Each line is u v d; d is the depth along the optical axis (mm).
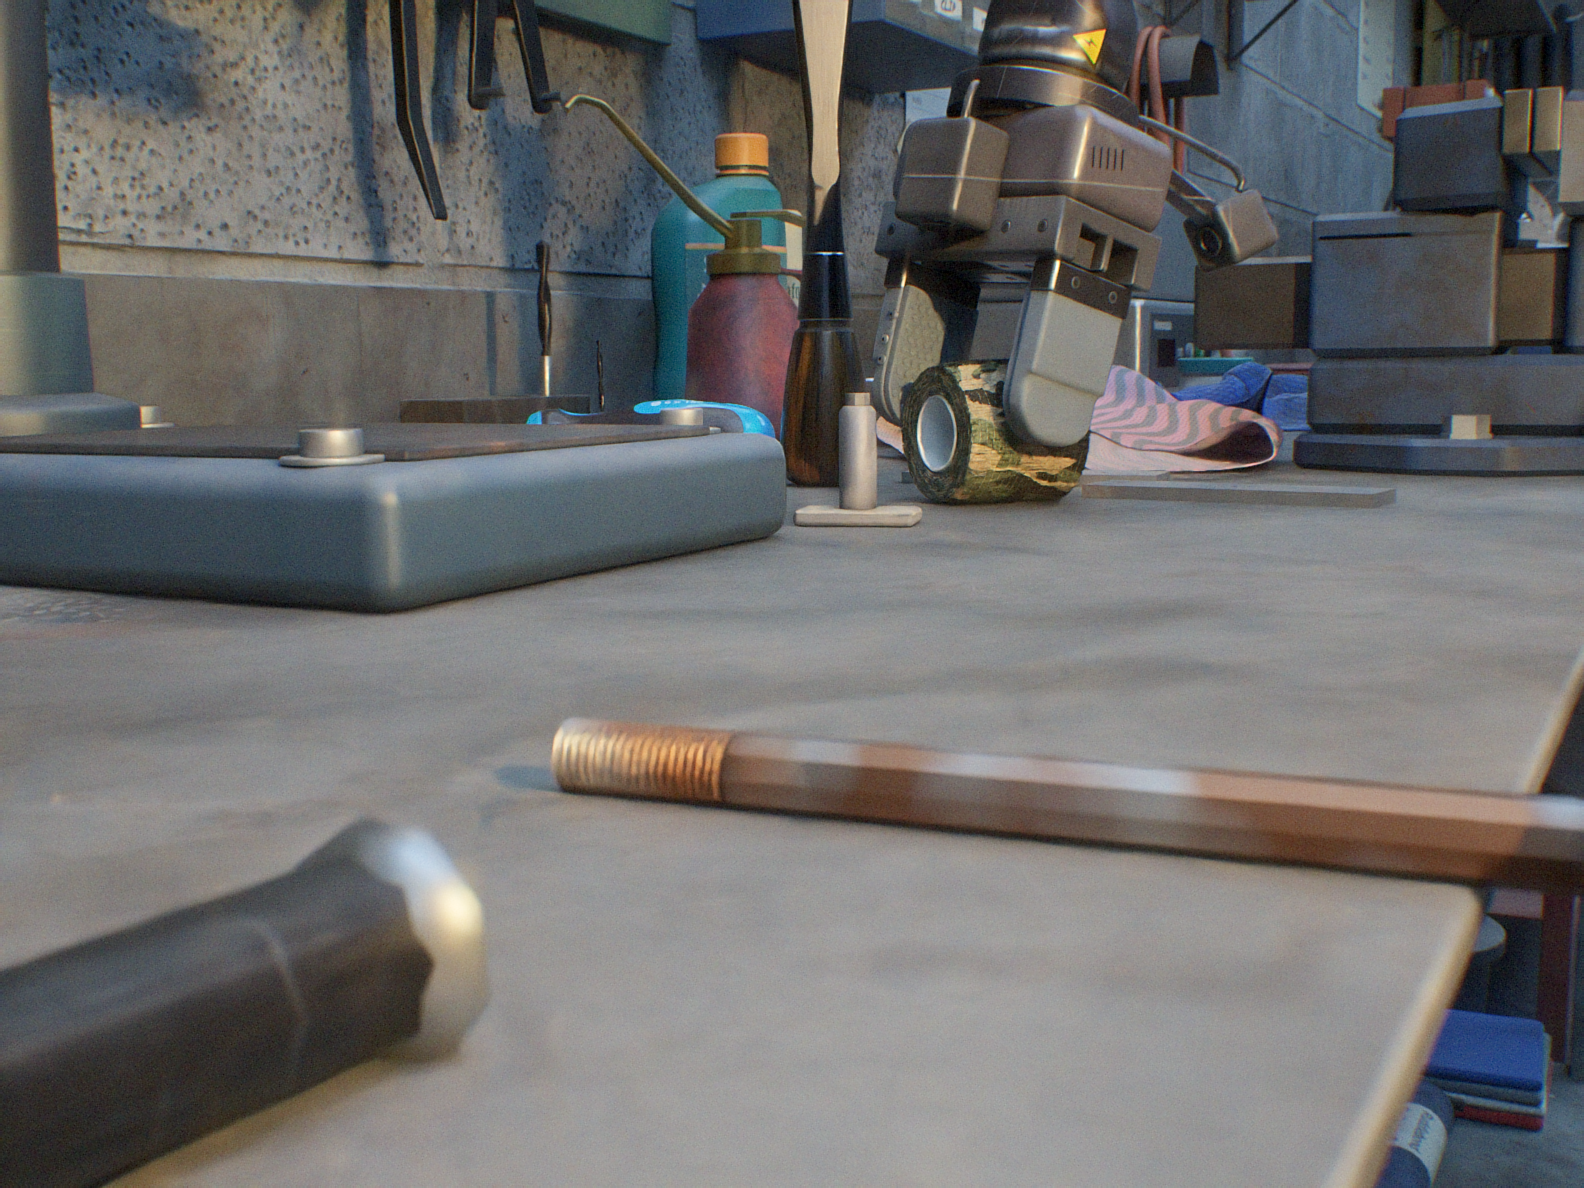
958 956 164
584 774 224
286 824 213
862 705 282
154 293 918
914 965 161
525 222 1207
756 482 524
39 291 550
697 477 493
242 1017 122
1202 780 194
